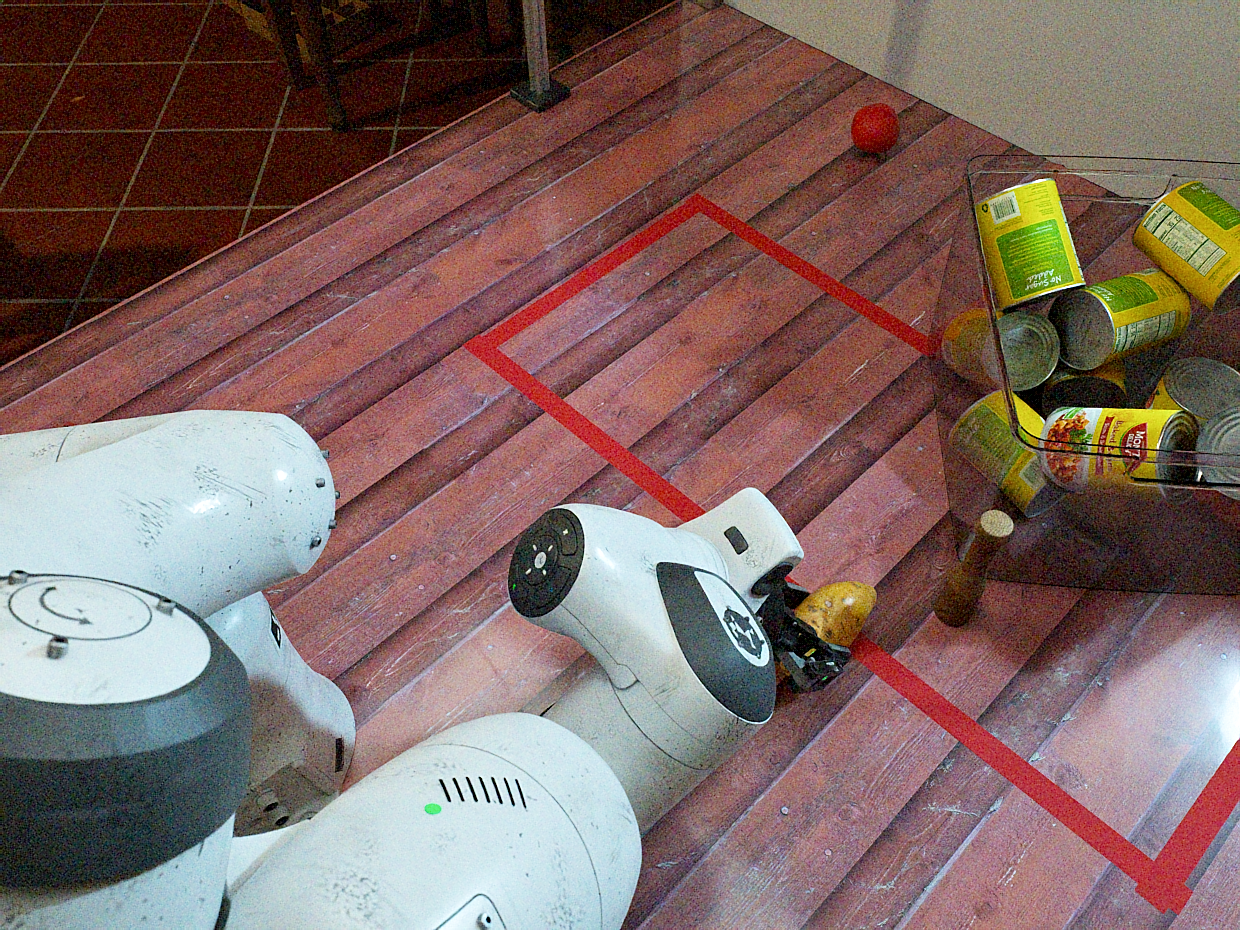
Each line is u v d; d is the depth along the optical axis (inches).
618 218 48.96
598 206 49.52
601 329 44.47
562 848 13.74
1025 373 38.38
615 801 15.50
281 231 48.69
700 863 30.81
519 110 54.40
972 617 35.72
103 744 9.45
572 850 13.89
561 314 45.07
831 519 38.29
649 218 48.93
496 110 54.43
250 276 46.81
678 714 22.53
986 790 32.04
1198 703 33.70
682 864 30.80
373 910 11.42
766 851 31.00
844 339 43.91
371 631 35.70
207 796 10.36
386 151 99.96
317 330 44.66
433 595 36.54
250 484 21.07
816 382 42.44
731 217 48.88
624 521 24.99
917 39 52.54
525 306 45.40
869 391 42.11
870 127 49.49
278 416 22.64
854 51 55.81
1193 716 33.43
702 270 46.67
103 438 21.31
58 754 9.21
